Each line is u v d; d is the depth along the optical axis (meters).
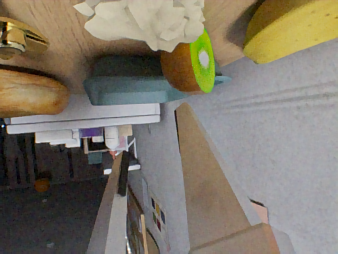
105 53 0.204
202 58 0.150
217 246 0.052
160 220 0.725
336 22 0.084
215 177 0.068
